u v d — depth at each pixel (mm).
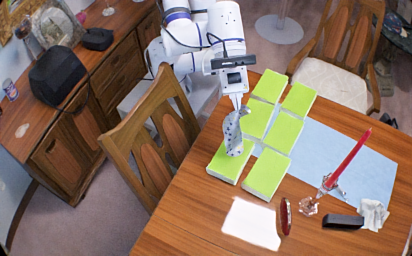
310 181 1034
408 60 2548
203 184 1038
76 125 1431
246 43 2584
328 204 979
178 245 912
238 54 807
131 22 1590
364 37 1521
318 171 1056
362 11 1430
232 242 916
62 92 1215
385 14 1879
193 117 1172
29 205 1700
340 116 1202
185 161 1092
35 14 1210
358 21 1484
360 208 956
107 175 1855
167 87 988
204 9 1142
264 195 971
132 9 1673
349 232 910
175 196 1012
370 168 1052
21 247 1496
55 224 1639
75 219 1670
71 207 1716
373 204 917
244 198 1005
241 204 992
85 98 1436
